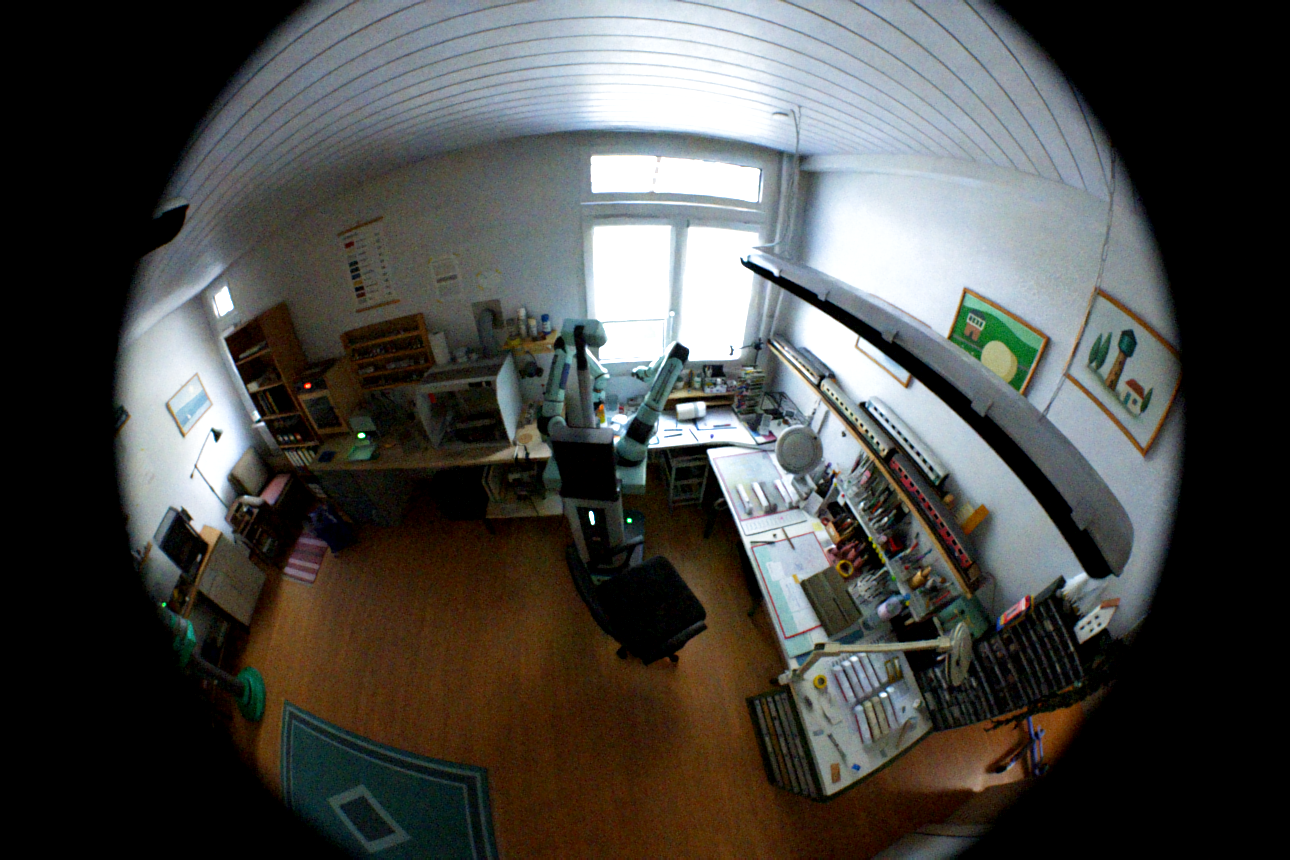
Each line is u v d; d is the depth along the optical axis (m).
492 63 0.408
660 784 0.946
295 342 1.484
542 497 2.286
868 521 1.306
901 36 0.159
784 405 2.413
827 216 1.537
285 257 1.130
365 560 1.854
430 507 2.419
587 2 0.239
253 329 1.263
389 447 1.805
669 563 1.694
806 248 1.827
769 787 0.863
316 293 1.399
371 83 0.269
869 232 1.249
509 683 1.386
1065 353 0.399
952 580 0.862
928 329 0.524
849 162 1.114
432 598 1.754
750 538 1.556
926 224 0.888
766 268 1.058
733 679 1.474
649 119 1.080
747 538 1.557
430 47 0.249
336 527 1.774
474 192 1.395
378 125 0.502
